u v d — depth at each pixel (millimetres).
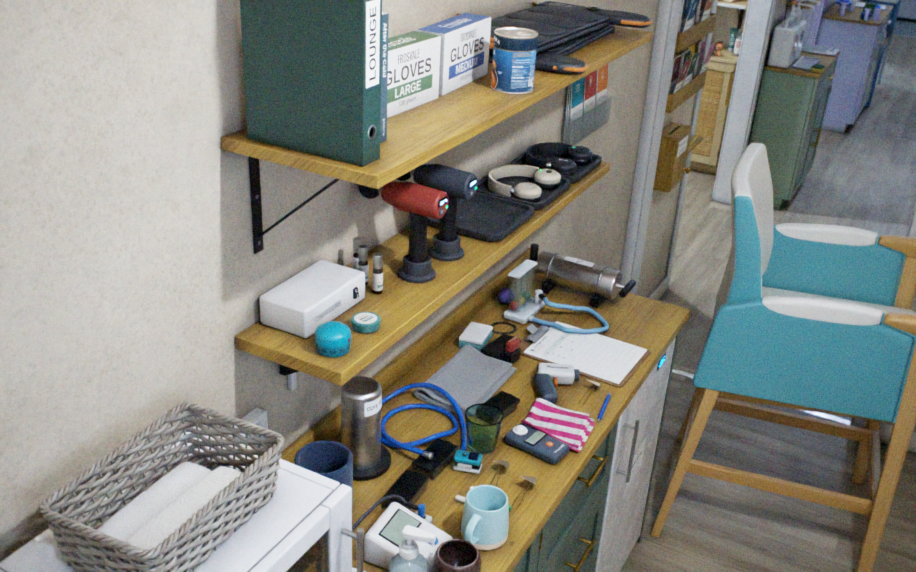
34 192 1274
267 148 1537
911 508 3477
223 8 1503
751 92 5774
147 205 1468
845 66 7481
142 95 1400
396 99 1728
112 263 1435
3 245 1252
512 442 2158
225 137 1574
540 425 2240
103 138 1355
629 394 2390
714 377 2920
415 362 2446
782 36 5660
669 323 2735
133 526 1344
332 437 2157
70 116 1294
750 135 6059
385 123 1587
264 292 1803
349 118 1460
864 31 7319
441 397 2295
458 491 2016
